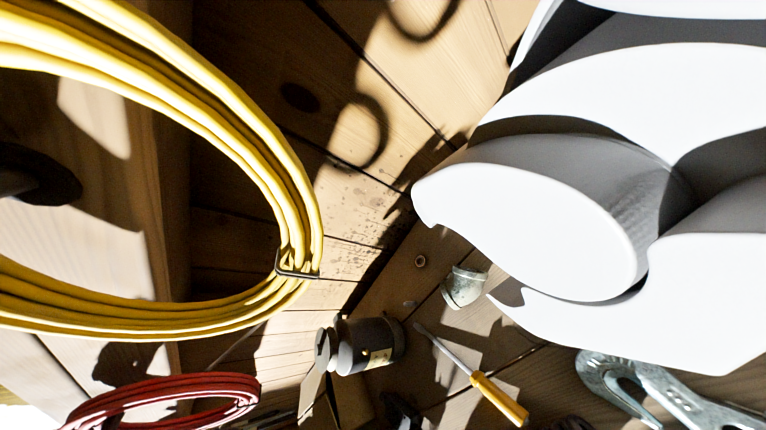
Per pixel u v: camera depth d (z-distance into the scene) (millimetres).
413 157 339
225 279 352
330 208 343
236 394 147
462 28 235
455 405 280
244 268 354
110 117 53
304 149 262
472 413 258
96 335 67
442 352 315
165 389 114
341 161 296
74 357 101
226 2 157
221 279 349
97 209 65
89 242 70
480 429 246
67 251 69
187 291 313
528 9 247
